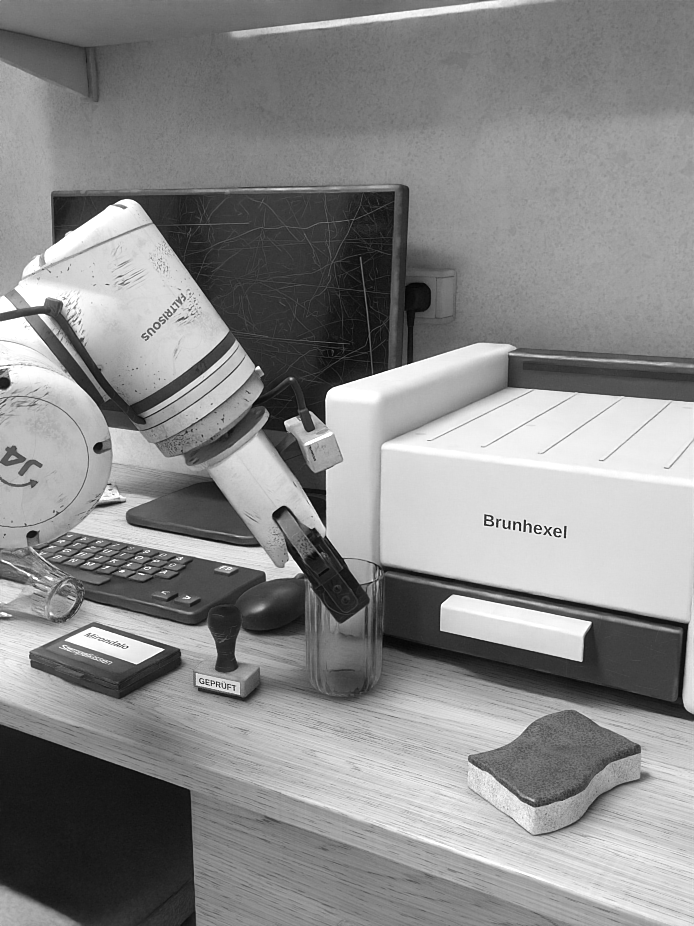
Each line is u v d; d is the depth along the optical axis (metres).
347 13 1.141
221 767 0.681
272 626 0.889
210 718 0.747
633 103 1.049
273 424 1.140
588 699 0.776
